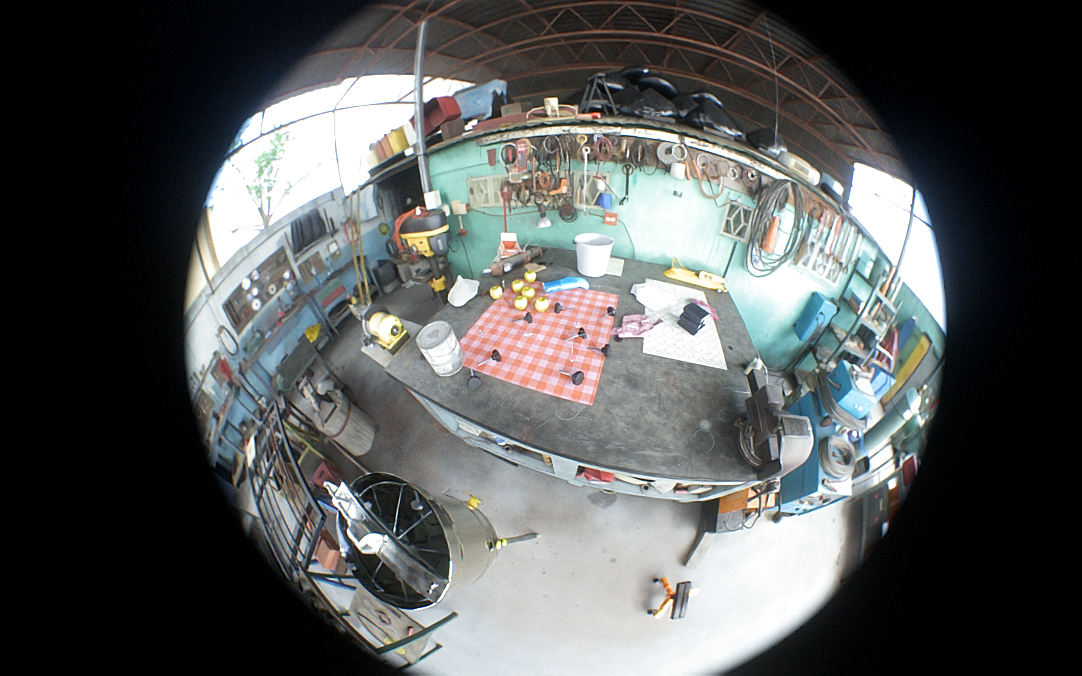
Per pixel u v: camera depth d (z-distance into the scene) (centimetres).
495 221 195.2
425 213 152.8
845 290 92.7
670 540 90.3
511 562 83.5
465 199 185.5
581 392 83.6
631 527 102.9
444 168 164.8
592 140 123.1
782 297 142.8
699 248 153.4
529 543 95.8
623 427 72.1
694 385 83.7
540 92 357.3
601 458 63.8
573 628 42.2
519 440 70.1
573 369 92.1
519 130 129.6
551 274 154.5
